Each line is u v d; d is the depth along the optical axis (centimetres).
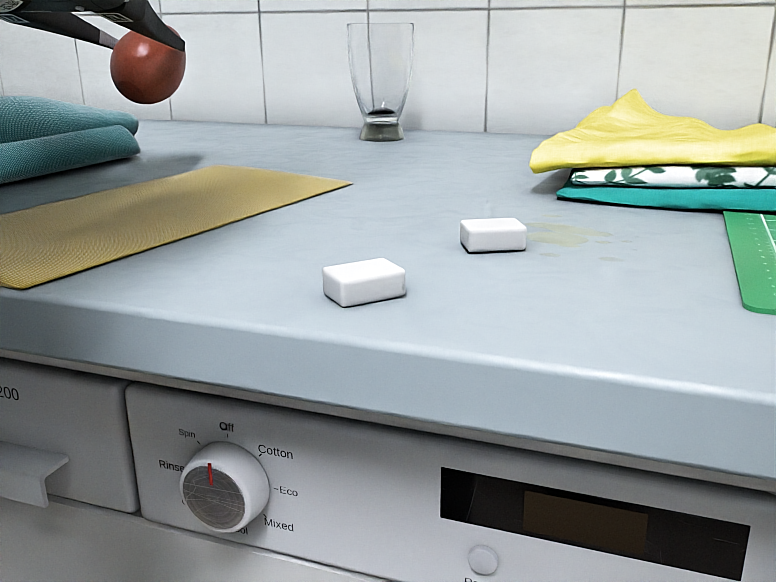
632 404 27.9
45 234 46.2
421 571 42.3
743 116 80.5
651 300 35.2
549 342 30.6
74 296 36.4
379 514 42.0
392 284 35.2
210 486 42.9
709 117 81.7
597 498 37.0
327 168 68.4
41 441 49.9
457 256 42.1
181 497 47.0
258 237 46.2
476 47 87.8
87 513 51.2
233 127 96.8
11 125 61.9
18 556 55.4
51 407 48.5
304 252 43.1
